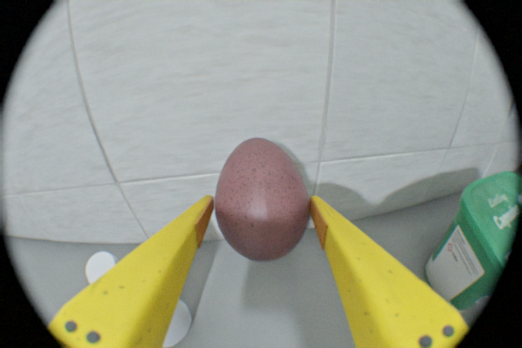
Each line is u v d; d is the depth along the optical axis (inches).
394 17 5.51
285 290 8.75
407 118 8.06
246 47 5.93
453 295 5.89
